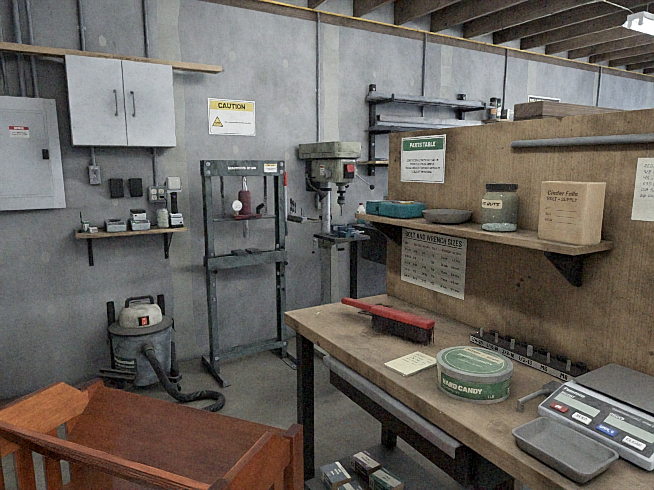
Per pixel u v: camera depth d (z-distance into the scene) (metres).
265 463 1.005
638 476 0.726
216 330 3.036
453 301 1.459
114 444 1.257
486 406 0.937
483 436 0.834
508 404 0.945
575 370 1.051
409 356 1.168
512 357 1.162
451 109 4.277
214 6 3.063
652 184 0.945
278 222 3.236
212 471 1.141
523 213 1.213
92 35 2.731
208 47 3.081
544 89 4.917
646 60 5.106
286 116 3.441
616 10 3.461
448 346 1.248
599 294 1.060
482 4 3.523
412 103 3.864
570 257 1.055
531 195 1.188
